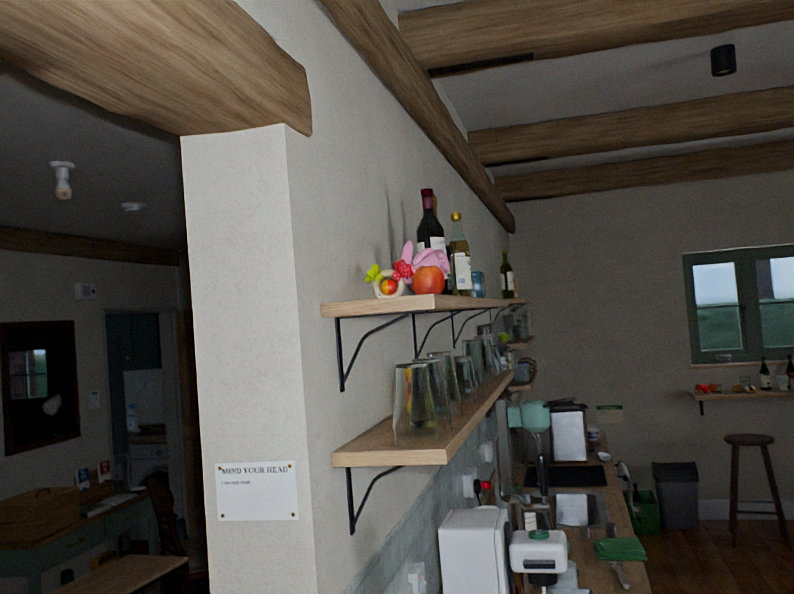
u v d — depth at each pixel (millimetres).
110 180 3108
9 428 3989
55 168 2742
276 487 1218
